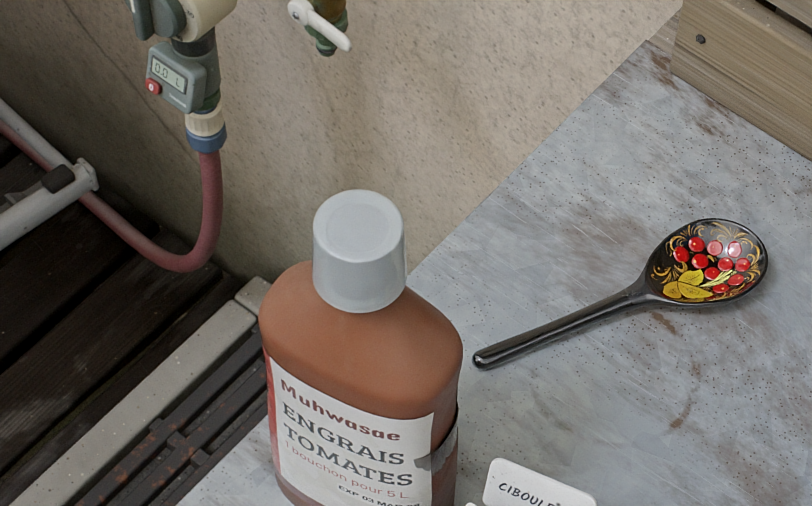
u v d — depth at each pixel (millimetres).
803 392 1105
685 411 1087
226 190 1992
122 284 2072
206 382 1941
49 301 2048
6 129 2143
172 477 1884
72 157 2193
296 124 1788
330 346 856
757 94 1184
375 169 1754
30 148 2133
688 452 1072
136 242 2038
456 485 1041
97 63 1968
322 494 979
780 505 1061
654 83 1219
